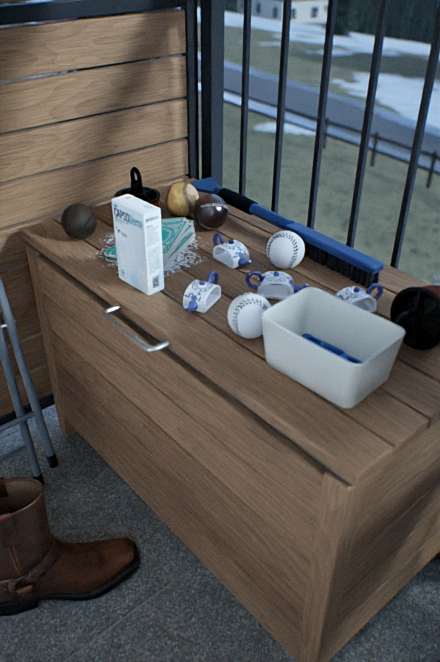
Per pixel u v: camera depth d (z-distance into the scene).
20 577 1.107
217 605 1.195
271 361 0.893
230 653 1.118
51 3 1.155
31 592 1.139
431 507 1.053
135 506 1.390
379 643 1.136
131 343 1.083
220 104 1.472
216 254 1.177
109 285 1.094
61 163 1.315
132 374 1.128
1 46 1.133
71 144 1.311
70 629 1.153
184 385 0.990
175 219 1.259
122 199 1.030
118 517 1.365
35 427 1.598
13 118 1.205
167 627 1.158
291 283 1.057
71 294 1.211
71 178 1.346
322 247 1.140
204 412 0.972
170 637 1.142
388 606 1.196
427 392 0.860
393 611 1.188
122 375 1.165
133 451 1.265
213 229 1.273
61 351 1.376
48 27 1.173
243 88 1.374
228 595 1.213
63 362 1.393
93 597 1.200
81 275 1.130
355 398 0.815
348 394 0.807
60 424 1.572
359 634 1.150
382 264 1.075
